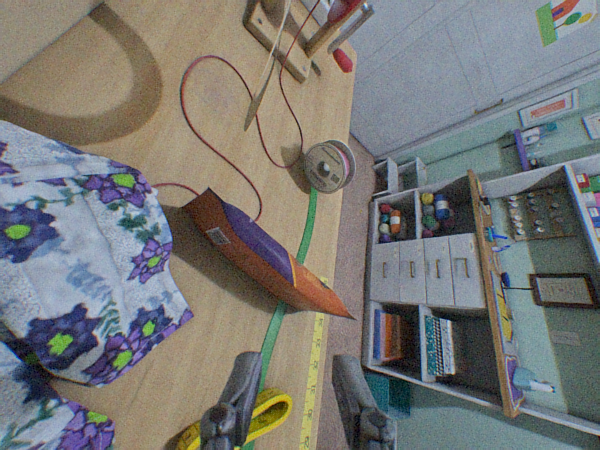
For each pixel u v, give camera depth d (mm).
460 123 1926
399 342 1615
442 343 1404
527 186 1629
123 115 197
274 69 340
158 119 216
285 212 301
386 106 1919
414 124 2035
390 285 1718
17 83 158
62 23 169
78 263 132
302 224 318
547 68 1477
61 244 131
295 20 373
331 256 347
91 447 146
